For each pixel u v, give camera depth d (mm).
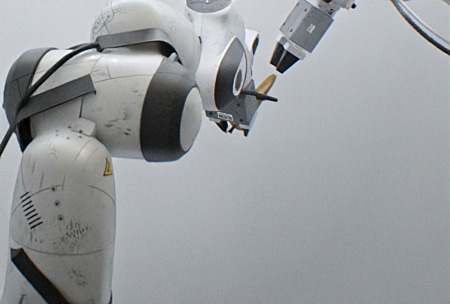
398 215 1939
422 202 1946
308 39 1555
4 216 1764
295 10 1604
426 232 1962
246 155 1842
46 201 929
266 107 1833
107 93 981
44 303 942
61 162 929
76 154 935
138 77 985
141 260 1836
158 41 1043
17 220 952
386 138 1901
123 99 975
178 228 1840
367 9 1842
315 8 1545
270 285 1905
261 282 1900
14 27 1707
